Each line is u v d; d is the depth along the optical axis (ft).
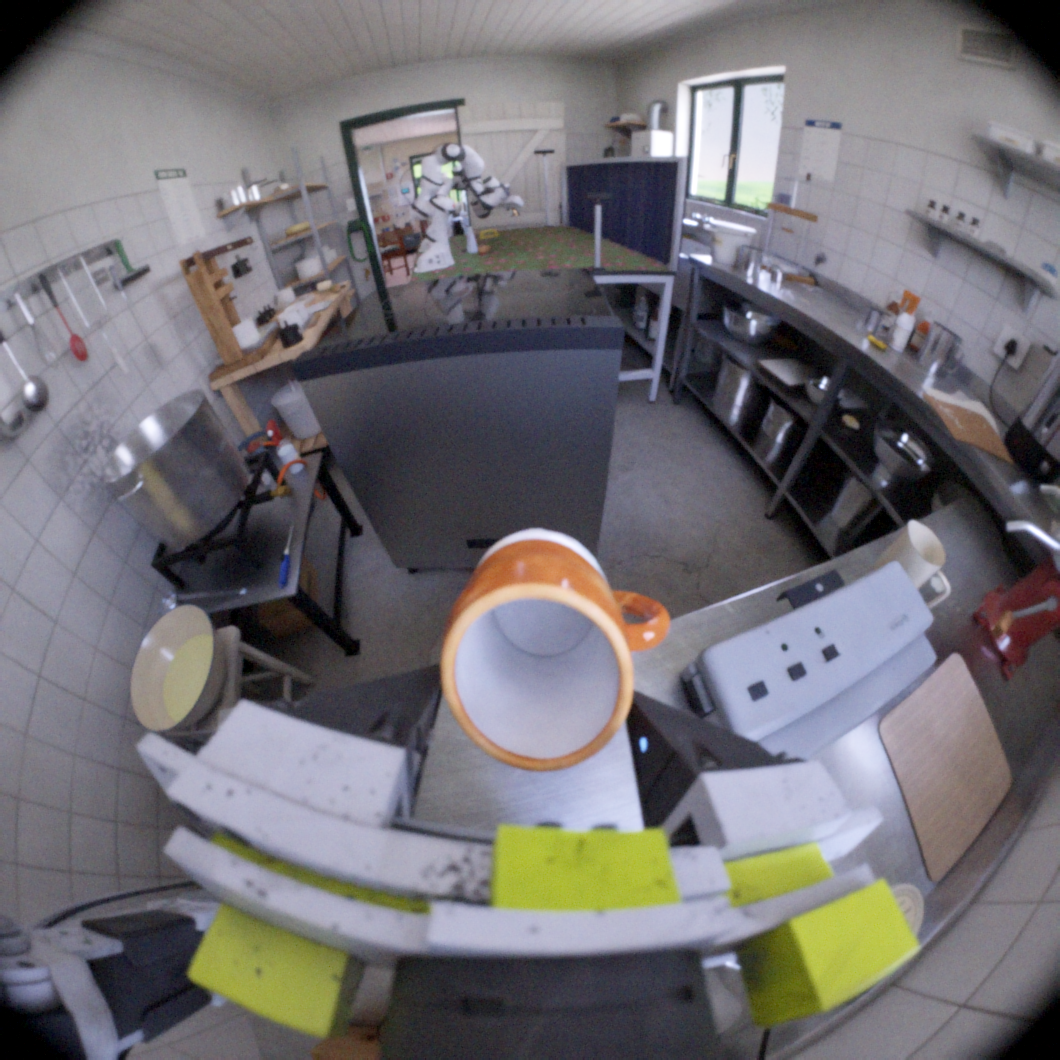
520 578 0.351
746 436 5.285
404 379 2.607
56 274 1.206
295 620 4.181
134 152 1.491
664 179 4.164
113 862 1.137
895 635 1.057
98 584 2.093
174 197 2.600
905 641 1.039
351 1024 0.519
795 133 2.913
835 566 1.580
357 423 2.910
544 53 4.778
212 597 3.032
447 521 3.924
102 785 1.444
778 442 5.189
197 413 2.412
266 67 2.537
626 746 1.211
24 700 1.003
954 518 1.690
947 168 1.244
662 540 4.974
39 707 1.125
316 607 3.460
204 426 2.514
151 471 2.116
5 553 1.082
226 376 4.234
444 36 3.414
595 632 0.552
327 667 4.094
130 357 2.570
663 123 5.401
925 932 0.370
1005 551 2.309
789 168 3.475
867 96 1.453
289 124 5.011
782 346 5.085
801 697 0.995
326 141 5.829
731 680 1.069
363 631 4.388
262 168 4.964
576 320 2.372
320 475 4.383
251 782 0.168
